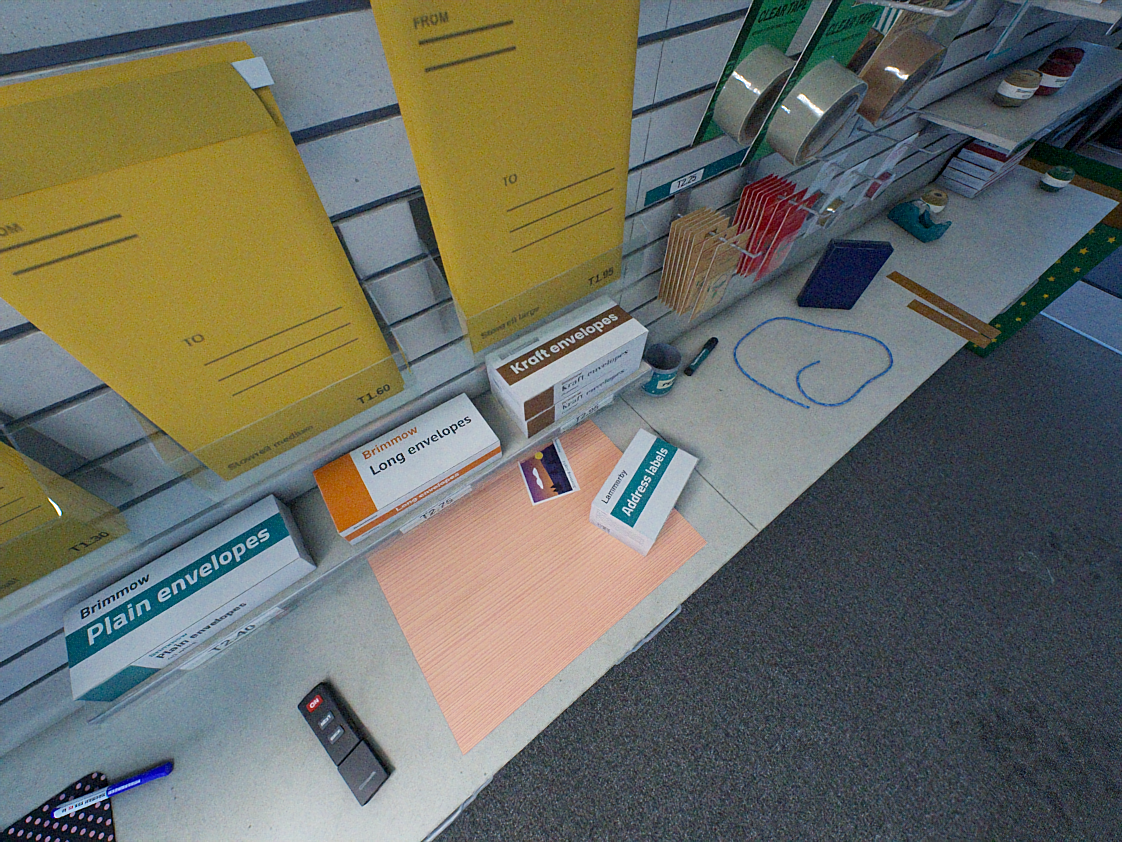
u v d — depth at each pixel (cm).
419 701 69.6
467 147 42.7
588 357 69.9
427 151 40.8
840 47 49.6
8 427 39.2
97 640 51.6
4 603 49.4
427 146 40.5
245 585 55.1
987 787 128.9
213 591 54.7
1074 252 181.0
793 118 51.2
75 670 49.8
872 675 145.0
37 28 26.1
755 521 86.4
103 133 28.7
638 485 80.9
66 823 61.3
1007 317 208.5
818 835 123.0
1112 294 251.1
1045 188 154.9
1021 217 146.2
